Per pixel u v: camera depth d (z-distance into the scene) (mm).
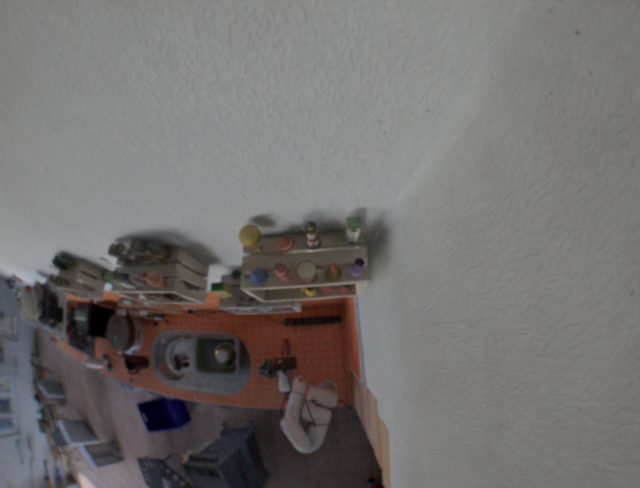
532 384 131
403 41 149
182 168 283
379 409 554
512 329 173
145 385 1256
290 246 483
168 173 285
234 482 1122
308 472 1705
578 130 81
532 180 147
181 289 509
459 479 174
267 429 1916
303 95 210
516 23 77
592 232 88
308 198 397
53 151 131
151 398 1929
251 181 337
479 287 228
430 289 334
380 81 196
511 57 119
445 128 252
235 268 723
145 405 1748
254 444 1684
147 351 1374
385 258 522
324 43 154
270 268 485
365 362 796
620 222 56
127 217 367
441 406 272
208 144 253
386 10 118
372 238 580
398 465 363
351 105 226
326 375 1371
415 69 179
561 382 97
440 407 274
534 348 141
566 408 78
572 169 100
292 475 1680
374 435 620
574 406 69
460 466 187
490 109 179
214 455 1105
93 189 260
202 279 626
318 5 115
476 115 202
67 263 473
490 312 208
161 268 495
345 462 1763
